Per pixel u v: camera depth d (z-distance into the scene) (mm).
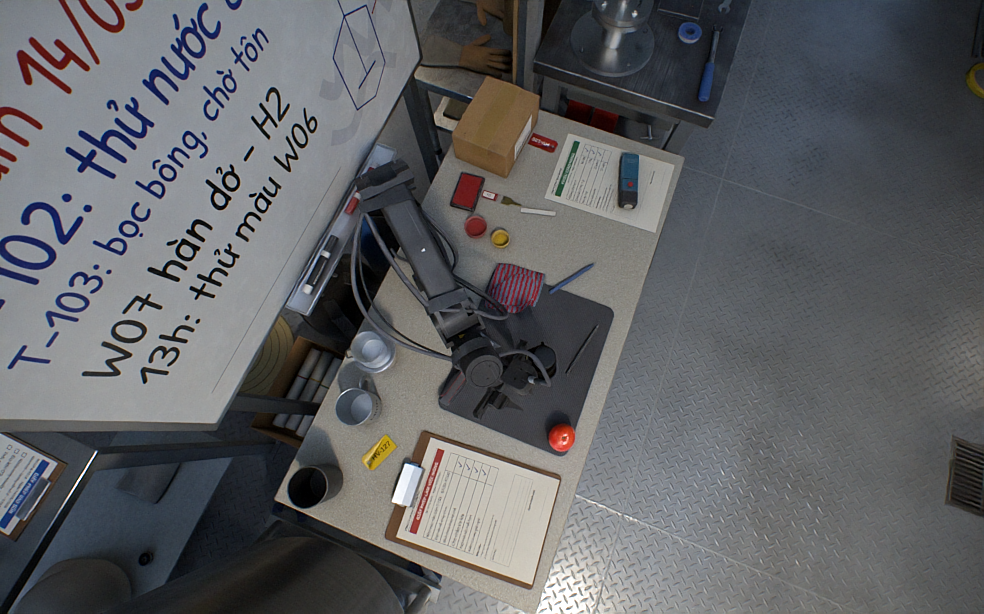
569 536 1621
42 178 417
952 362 1805
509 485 968
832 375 1788
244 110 608
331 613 938
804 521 1639
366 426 1004
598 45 1152
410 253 699
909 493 1668
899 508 1653
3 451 934
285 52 640
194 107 537
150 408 641
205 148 572
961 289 1892
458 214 1151
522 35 1234
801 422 1737
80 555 1400
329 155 829
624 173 1156
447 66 1586
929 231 1965
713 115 1108
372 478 973
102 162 462
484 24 1632
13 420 471
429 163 1364
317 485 965
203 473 1469
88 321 508
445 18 1647
